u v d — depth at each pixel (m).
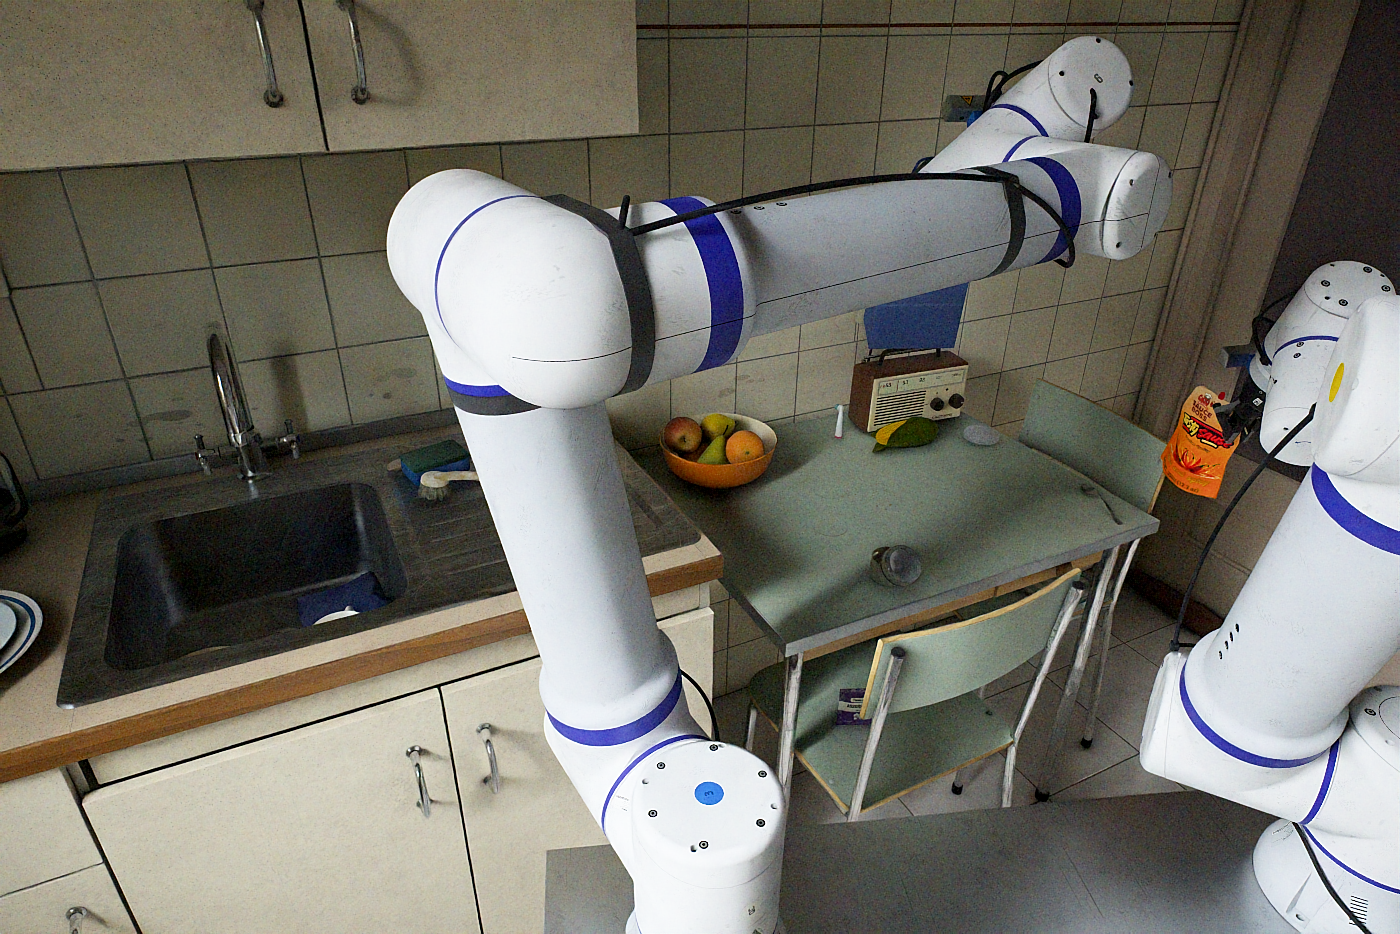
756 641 2.216
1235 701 0.925
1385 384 0.577
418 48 1.020
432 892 1.274
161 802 1.015
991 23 1.737
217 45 0.935
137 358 1.324
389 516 1.296
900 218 0.689
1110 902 1.089
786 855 1.145
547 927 1.054
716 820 0.851
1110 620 1.909
